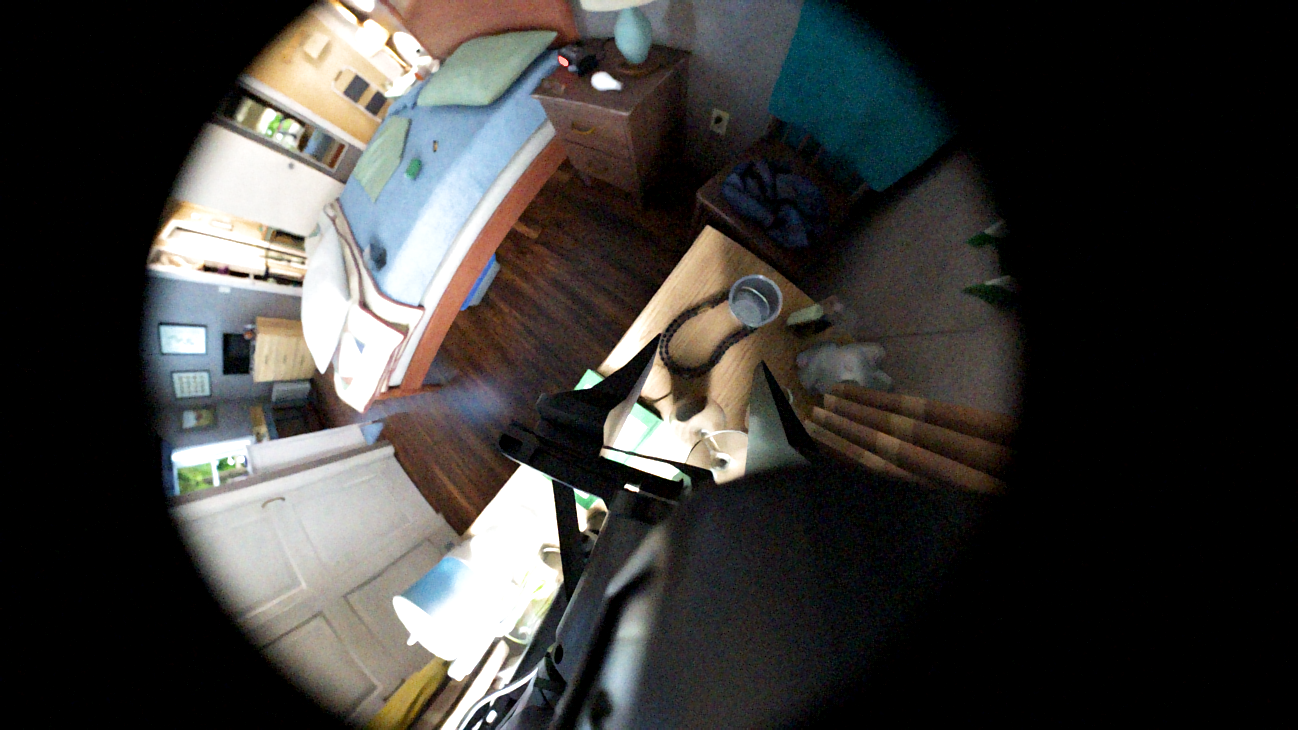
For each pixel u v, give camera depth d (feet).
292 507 2.701
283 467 3.145
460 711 0.729
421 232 2.584
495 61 1.773
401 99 2.878
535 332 4.211
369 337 2.693
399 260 2.632
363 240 3.001
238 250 7.228
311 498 3.145
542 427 0.320
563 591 0.821
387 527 3.938
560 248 4.080
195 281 2.857
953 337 0.470
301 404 8.125
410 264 2.731
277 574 1.699
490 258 3.959
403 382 3.850
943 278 0.585
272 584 1.528
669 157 2.900
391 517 4.194
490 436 4.521
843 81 0.778
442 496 5.042
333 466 3.909
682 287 1.302
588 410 0.270
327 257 2.478
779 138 1.759
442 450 4.969
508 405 4.382
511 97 2.157
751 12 0.826
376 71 5.198
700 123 2.418
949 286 0.540
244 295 4.588
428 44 2.556
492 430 4.504
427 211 2.499
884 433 0.495
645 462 1.360
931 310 0.625
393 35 2.521
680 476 0.287
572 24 1.615
